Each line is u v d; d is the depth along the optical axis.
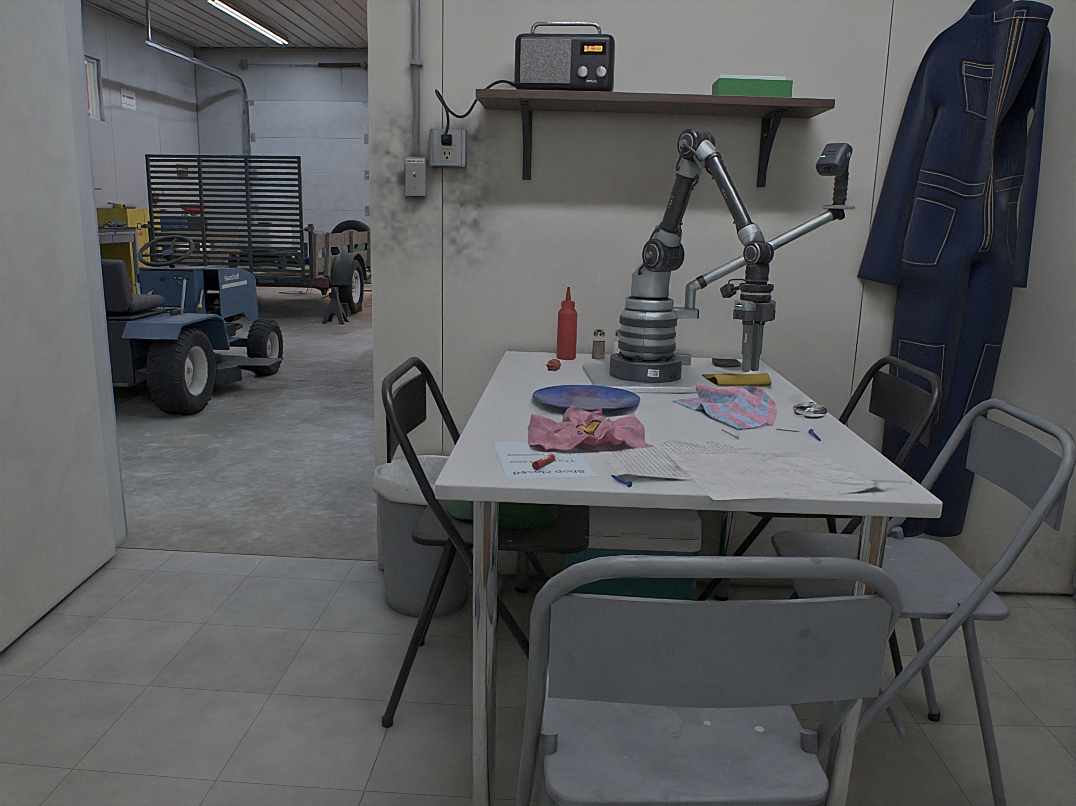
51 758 1.600
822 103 1.944
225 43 11.746
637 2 2.110
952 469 2.244
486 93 1.972
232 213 7.676
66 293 2.235
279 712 1.791
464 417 2.399
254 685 1.890
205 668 1.952
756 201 2.219
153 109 10.970
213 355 4.539
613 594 2.163
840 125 2.162
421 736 1.726
